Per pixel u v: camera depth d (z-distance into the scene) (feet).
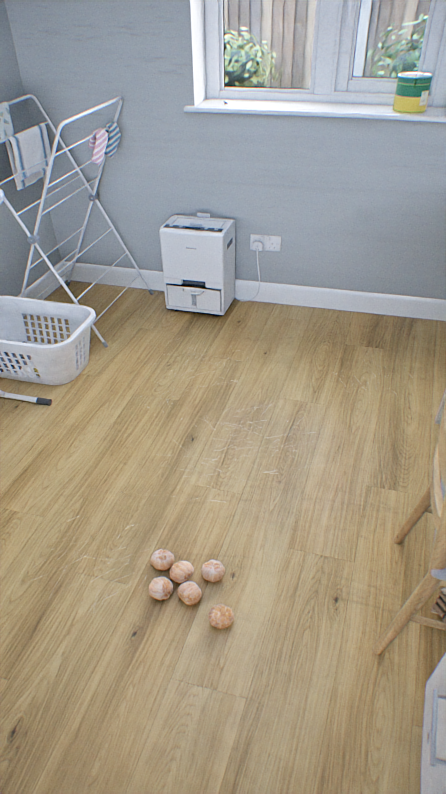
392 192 8.393
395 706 4.667
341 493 6.540
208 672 4.953
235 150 8.611
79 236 10.405
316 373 8.413
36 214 9.864
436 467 4.179
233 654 5.076
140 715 4.675
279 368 8.542
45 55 8.410
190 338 9.286
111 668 5.003
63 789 4.246
